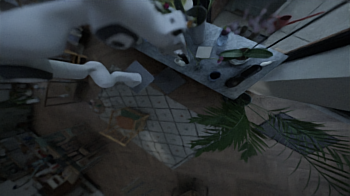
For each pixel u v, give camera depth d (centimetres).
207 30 64.5
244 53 52.1
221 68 67.4
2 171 312.0
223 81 69.0
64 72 42.6
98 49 206.6
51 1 21.0
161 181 247.8
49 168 233.3
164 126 201.9
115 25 18.8
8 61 24.9
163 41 26.1
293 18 110.0
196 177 209.5
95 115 265.2
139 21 18.8
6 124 347.2
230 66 65.5
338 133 122.0
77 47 223.0
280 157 149.1
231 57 54.3
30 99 184.4
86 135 304.0
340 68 32.5
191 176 213.1
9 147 365.1
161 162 231.1
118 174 302.0
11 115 343.8
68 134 245.8
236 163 173.5
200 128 177.9
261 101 138.9
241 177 177.1
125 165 279.0
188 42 69.9
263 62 57.9
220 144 49.6
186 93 170.4
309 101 64.0
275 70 69.4
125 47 25.1
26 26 19.9
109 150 285.3
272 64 58.6
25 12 19.7
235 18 125.6
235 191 188.2
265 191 169.6
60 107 310.9
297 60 57.2
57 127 350.7
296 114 130.3
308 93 53.1
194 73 73.8
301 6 106.1
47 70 33.0
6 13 18.9
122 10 16.2
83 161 353.0
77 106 280.9
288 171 150.5
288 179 153.3
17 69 26.8
